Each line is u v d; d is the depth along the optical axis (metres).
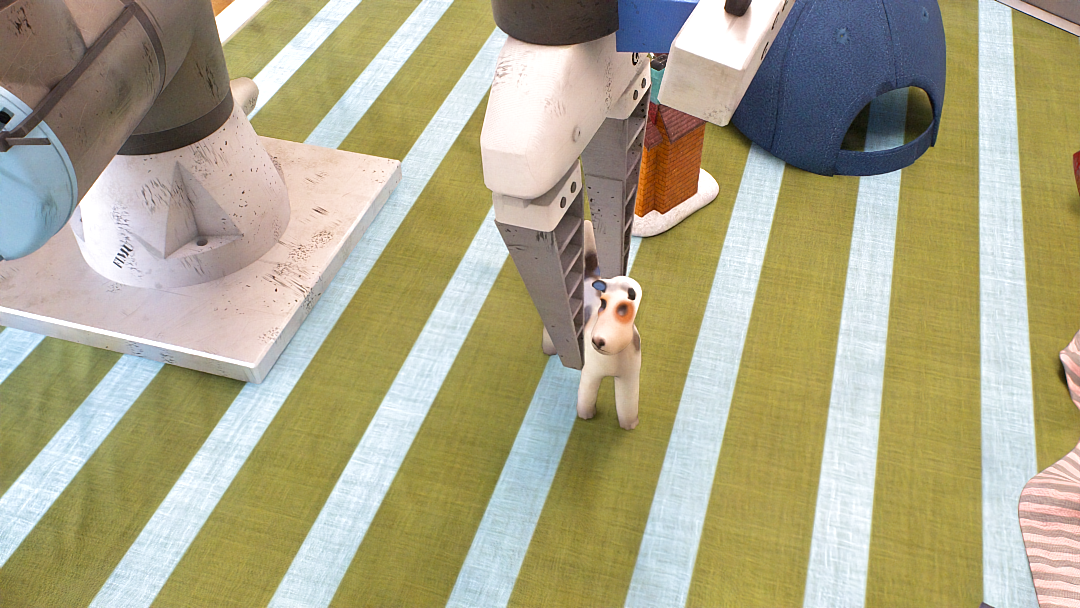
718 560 0.493
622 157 0.460
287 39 0.869
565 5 0.362
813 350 0.596
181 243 0.606
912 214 0.690
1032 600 0.477
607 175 0.470
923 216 0.688
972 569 0.489
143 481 0.529
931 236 0.673
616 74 0.411
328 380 0.580
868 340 0.602
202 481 0.529
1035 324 0.612
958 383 0.577
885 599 0.478
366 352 0.597
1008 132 0.761
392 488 0.525
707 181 0.700
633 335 0.508
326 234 0.650
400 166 0.712
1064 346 0.598
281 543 0.501
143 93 0.501
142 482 0.529
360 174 0.698
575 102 0.379
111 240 0.598
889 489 0.524
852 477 0.529
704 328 0.610
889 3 0.691
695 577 0.486
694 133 0.652
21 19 0.422
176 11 0.528
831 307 0.623
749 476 0.530
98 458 0.540
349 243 0.655
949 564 0.491
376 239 0.673
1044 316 0.617
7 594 0.482
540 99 0.368
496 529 0.506
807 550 0.497
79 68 0.449
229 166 0.601
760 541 0.501
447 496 0.521
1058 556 0.492
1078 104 0.788
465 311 0.622
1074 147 0.746
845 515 0.512
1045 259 0.655
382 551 0.498
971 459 0.538
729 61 0.328
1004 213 0.690
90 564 0.493
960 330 0.608
